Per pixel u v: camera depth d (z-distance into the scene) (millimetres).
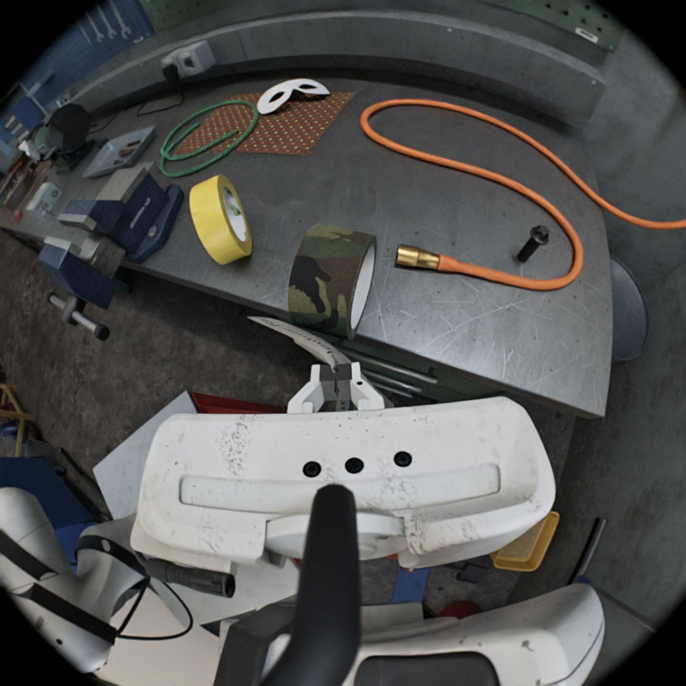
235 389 1260
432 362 337
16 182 613
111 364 1362
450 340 327
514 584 902
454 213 371
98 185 508
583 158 396
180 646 703
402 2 312
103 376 1348
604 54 214
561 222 348
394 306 343
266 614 59
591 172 385
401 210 378
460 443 120
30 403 1372
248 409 778
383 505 103
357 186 396
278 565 105
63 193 549
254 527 94
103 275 325
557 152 401
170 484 107
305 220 387
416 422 132
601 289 324
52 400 1351
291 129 453
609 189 527
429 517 90
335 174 407
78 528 835
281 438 129
